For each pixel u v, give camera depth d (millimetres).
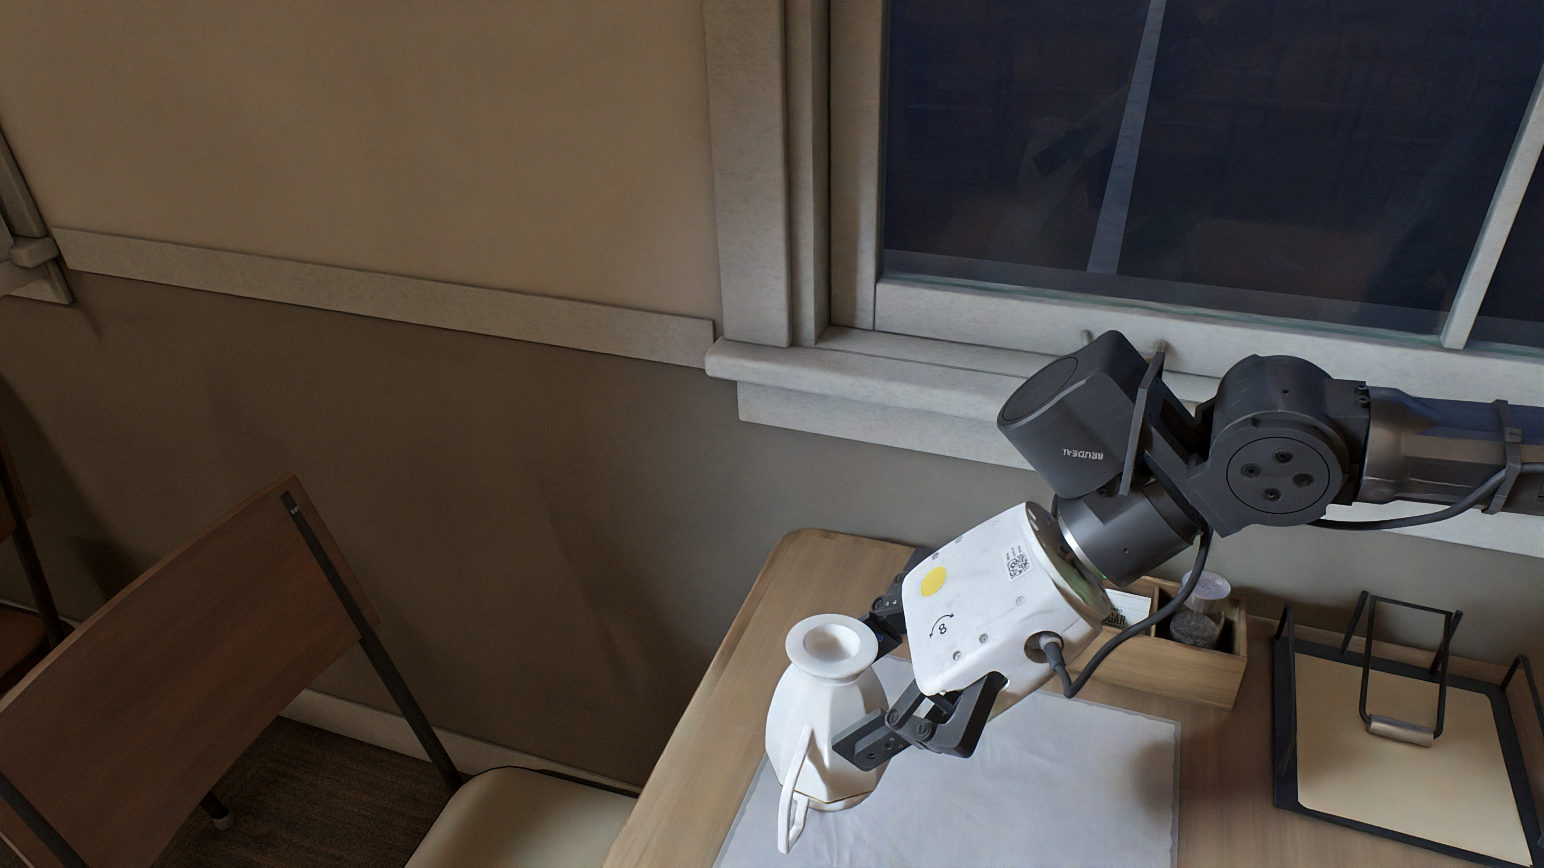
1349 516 925
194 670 922
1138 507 517
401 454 1357
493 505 1348
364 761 1770
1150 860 751
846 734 580
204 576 934
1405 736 816
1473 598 942
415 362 1253
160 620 895
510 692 1574
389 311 1212
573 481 1271
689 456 1181
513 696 1577
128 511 1672
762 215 962
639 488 1238
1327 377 491
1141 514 517
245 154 1165
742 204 963
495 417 1257
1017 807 792
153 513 1649
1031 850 761
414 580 1501
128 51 1143
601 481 1254
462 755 1713
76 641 826
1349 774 800
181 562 915
